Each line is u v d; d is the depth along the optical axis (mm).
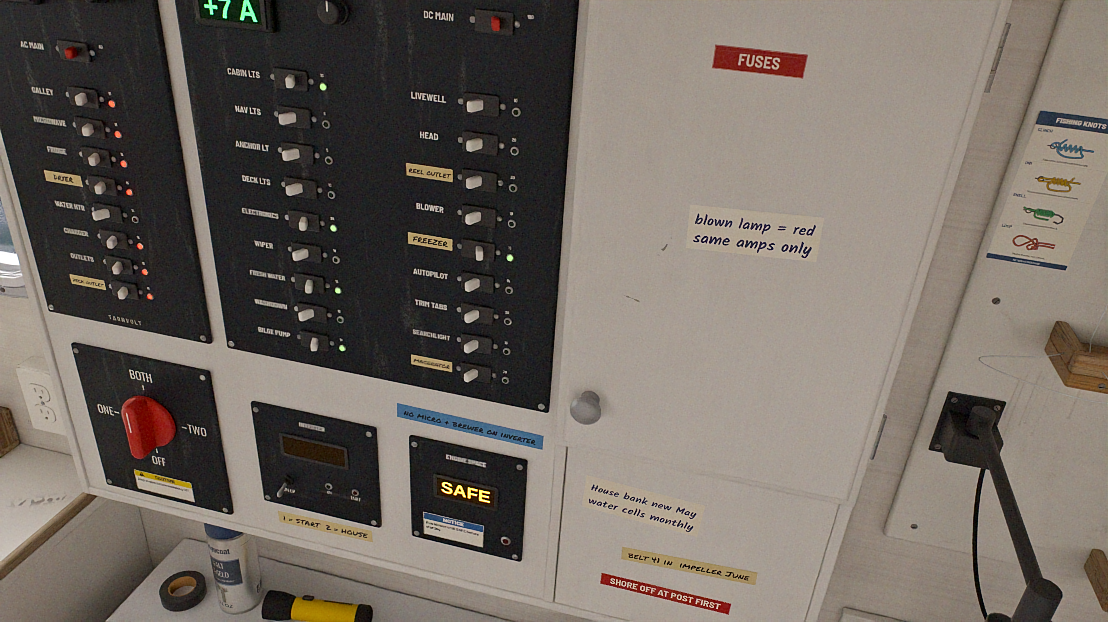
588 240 719
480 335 813
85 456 1065
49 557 1168
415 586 1262
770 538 846
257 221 819
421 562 995
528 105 694
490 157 724
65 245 898
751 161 652
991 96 754
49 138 837
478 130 715
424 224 772
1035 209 776
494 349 817
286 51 727
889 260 660
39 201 879
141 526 1357
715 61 624
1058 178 759
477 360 828
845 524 811
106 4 751
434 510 940
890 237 651
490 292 784
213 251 850
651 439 799
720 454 786
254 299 865
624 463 849
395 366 858
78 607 1244
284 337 879
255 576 1207
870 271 668
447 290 799
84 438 1049
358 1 690
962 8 567
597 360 773
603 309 747
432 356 840
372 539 999
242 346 900
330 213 793
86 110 810
